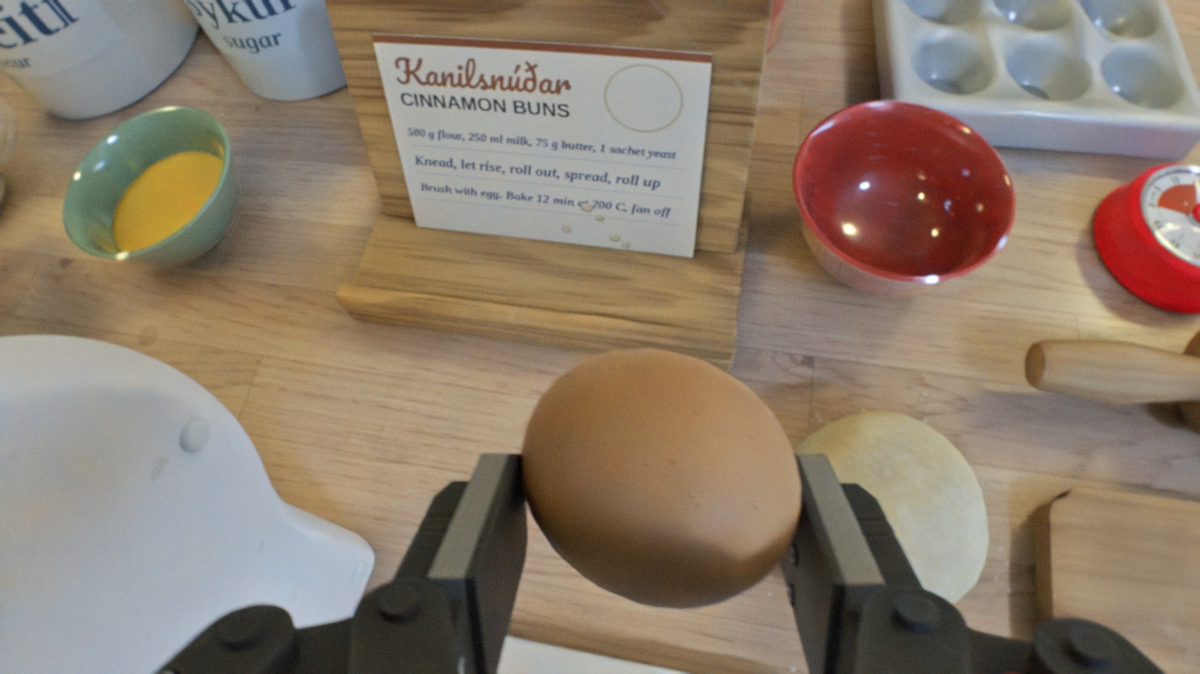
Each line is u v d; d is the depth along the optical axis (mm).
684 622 301
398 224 382
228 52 415
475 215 365
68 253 416
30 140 461
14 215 434
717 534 96
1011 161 378
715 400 105
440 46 301
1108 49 367
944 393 330
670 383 108
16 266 417
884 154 353
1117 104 352
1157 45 366
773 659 291
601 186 336
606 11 276
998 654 82
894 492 264
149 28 439
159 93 465
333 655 87
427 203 366
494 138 329
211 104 454
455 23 293
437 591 90
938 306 348
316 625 92
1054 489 307
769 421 107
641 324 331
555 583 312
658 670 278
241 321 383
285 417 357
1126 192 339
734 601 302
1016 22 411
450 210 366
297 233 403
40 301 404
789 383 339
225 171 362
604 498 102
